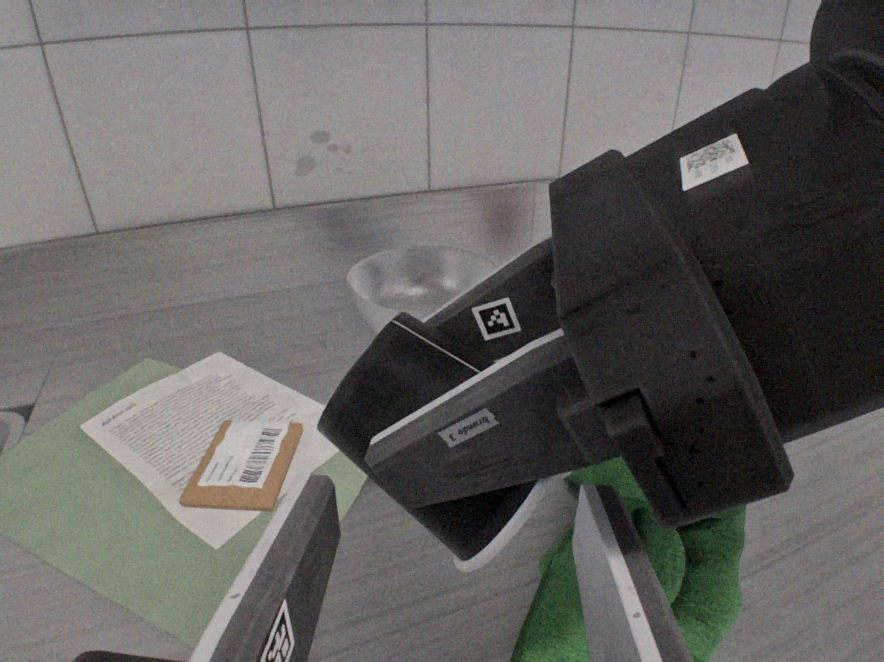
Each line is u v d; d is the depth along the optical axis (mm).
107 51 487
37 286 552
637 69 710
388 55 588
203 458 402
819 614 292
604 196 124
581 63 677
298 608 97
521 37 632
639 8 666
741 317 85
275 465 397
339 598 309
